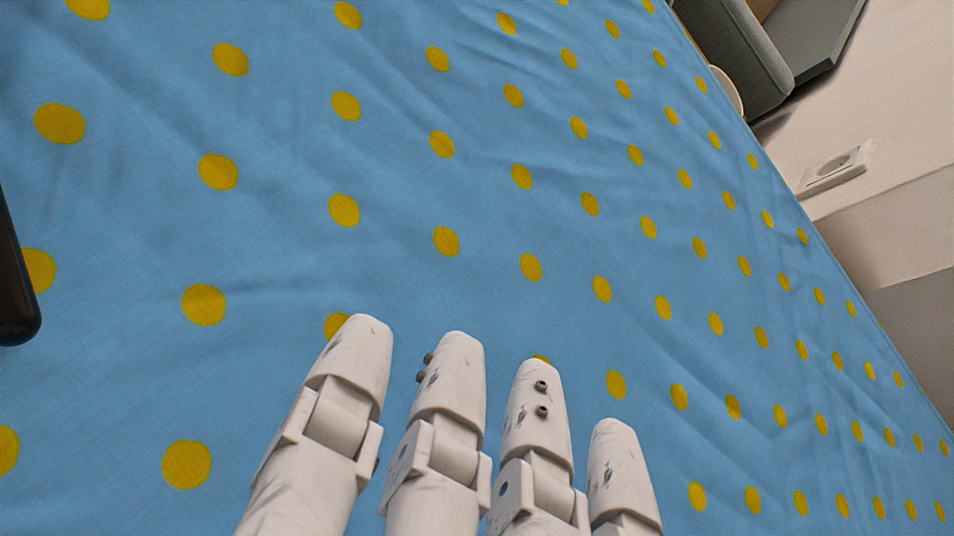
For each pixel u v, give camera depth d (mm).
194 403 229
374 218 304
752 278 502
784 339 499
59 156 230
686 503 366
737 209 527
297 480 94
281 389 249
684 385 403
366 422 112
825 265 592
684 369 408
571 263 378
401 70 349
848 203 734
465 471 117
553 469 132
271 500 90
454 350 144
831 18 1505
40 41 240
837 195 771
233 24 295
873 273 748
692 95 550
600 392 355
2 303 192
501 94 394
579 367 352
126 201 239
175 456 219
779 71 1178
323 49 322
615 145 451
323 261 280
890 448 542
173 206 249
